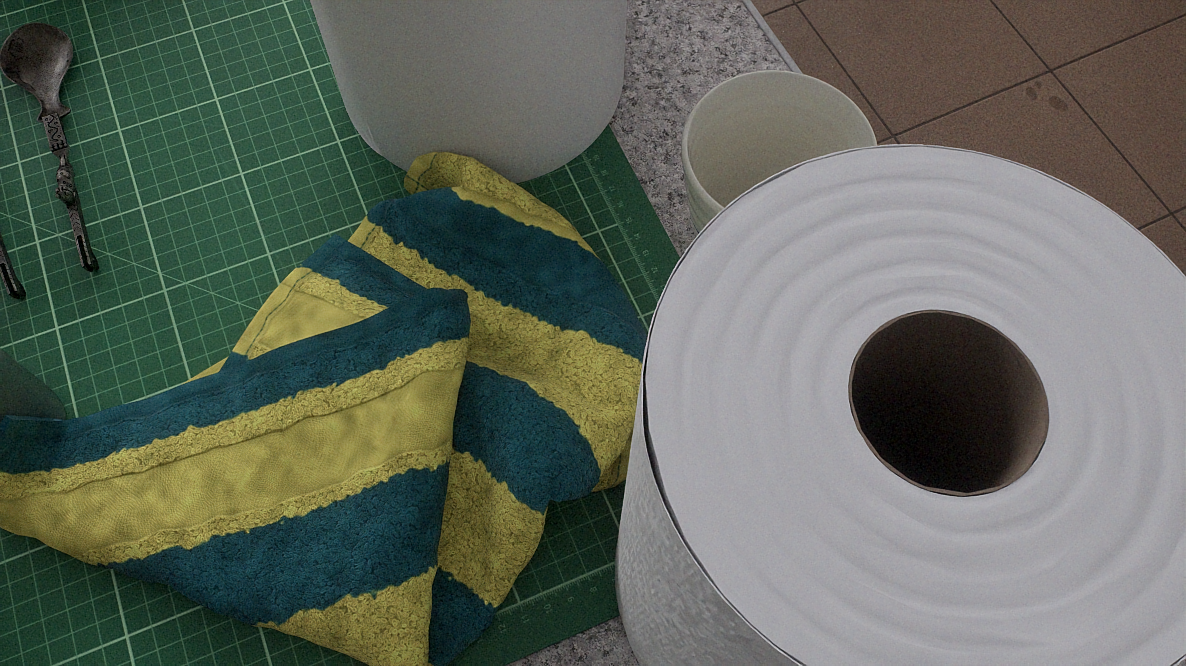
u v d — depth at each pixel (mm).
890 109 1625
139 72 538
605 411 424
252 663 410
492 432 412
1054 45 1683
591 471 407
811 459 238
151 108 528
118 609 418
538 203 471
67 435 442
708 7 562
